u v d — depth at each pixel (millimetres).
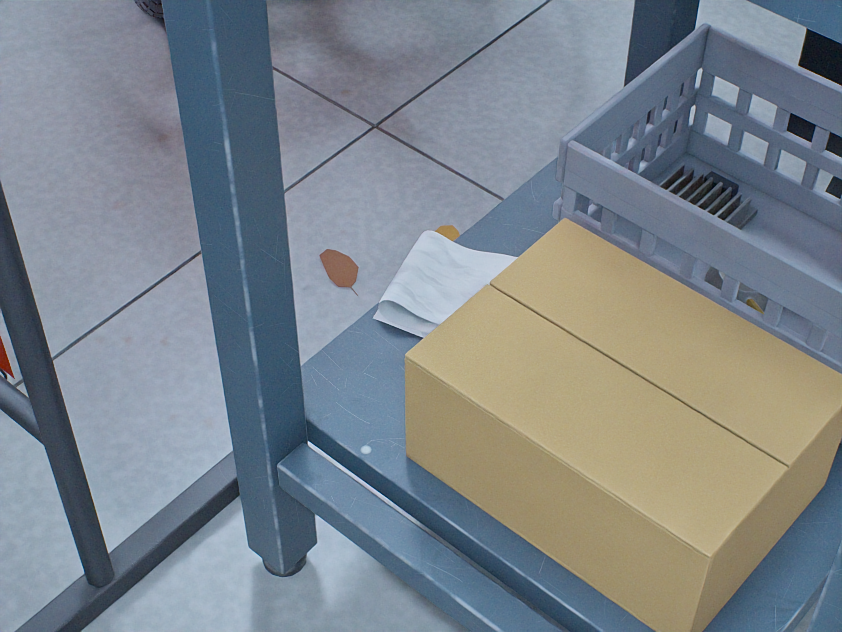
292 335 1052
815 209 1270
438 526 1083
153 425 1378
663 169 1318
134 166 1634
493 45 1788
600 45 1788
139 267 1524
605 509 957
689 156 1337
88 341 1452
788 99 1220
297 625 1229
